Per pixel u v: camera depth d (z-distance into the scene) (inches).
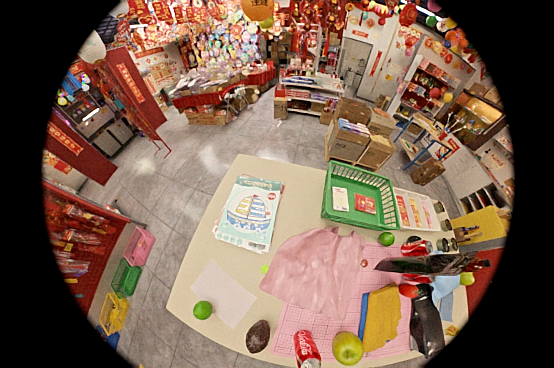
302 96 80.54
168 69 122.77
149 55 82.65
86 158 34.42
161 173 59.67
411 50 56.17
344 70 191.50
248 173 21.55
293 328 8.31
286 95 83.00
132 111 39.54
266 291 11.10
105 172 52.43
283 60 180.21
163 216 43.82
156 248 34.79
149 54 81.72
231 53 97.88
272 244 14.72
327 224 16.12
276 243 14.80
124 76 43.85
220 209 17.50
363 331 6.62
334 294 10.15
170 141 80.46
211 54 97.59
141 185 54.05
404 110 84.01
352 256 12.56
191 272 11.73
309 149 68.76
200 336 18.40
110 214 21.22
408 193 17.26
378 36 67.76
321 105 84.91
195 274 11.66
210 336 7.01
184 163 63.95
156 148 76.59
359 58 157.92
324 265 12.69
